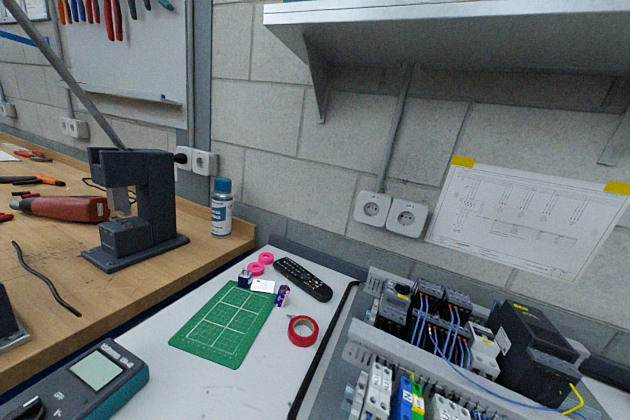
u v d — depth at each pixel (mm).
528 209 443
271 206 715
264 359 351
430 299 365
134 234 517
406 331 383
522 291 481
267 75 618
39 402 216
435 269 546
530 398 294
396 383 318
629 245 398
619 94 363
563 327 464
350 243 626
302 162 633
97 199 644
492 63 387
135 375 272
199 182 822
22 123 1384
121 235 492
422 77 470
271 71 610
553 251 441
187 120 764
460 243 508
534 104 408
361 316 445
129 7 712
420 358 306
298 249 666
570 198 414
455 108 458
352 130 555
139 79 815
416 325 338
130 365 274
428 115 480
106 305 397
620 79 360
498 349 334
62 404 229
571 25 263
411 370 304
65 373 255
